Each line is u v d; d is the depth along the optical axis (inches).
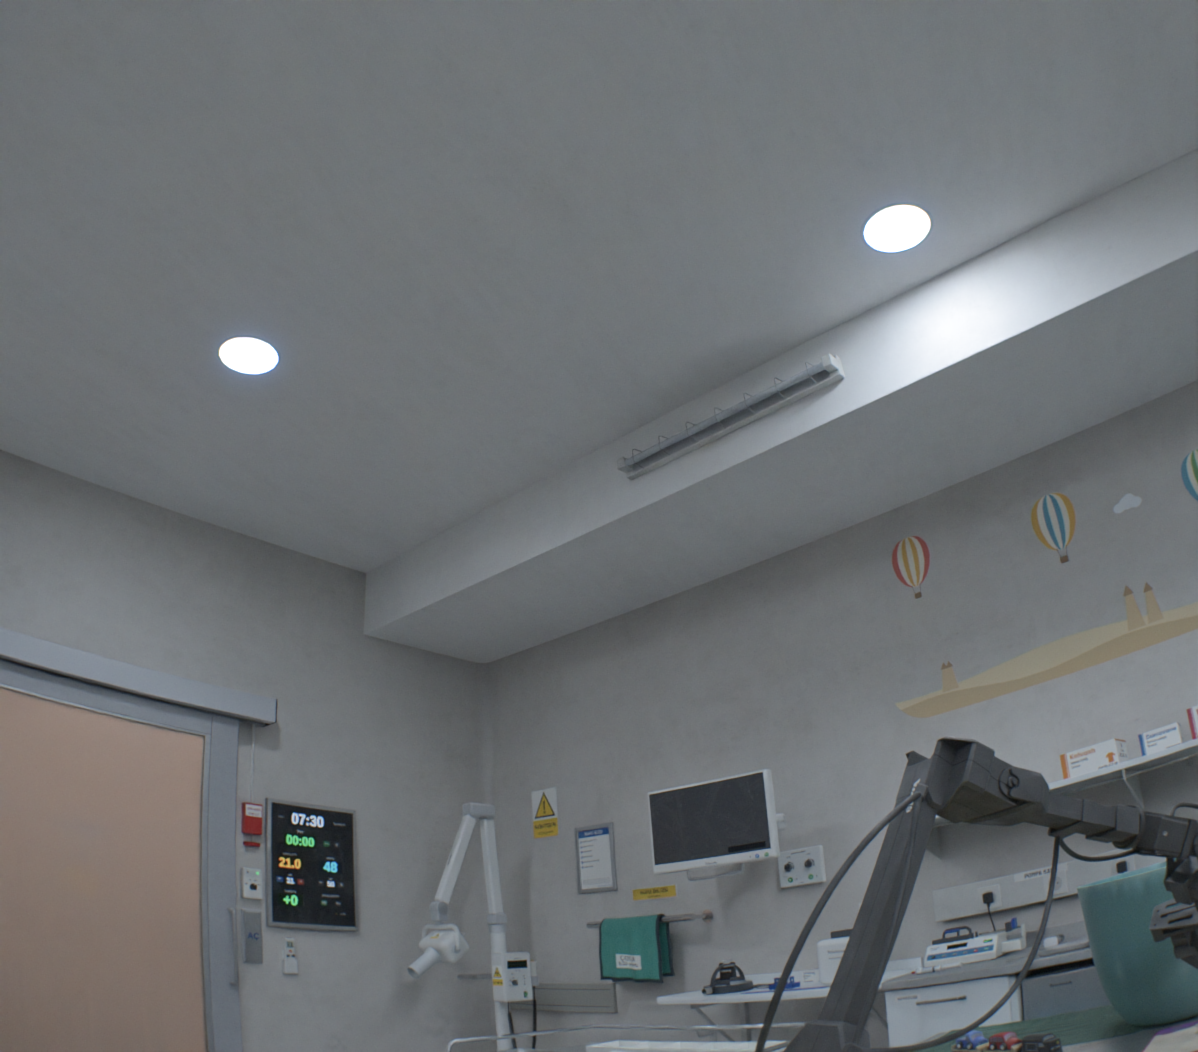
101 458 136.43
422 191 94.52
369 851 159.75
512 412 135.61
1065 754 104.31
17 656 117.37
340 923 147.15
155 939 119.21
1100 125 87.95
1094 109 85.84
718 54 80.85
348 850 155.11
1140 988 37.13
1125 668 109.50
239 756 147.46
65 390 118.49
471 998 161.62
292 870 144.74
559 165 93.06
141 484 145.30
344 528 165.88
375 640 180.38
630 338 121.59
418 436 139.50
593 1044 71.84
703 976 137.96
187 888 127.66
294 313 110.52
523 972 148.53
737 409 125.80
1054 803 28.81
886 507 142.52
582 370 127.40
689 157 93.21
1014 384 112.14
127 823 124.43
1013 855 111.68
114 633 137.37
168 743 135.99
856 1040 21.68
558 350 122.83
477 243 102.88
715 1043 62.84
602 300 114.08
